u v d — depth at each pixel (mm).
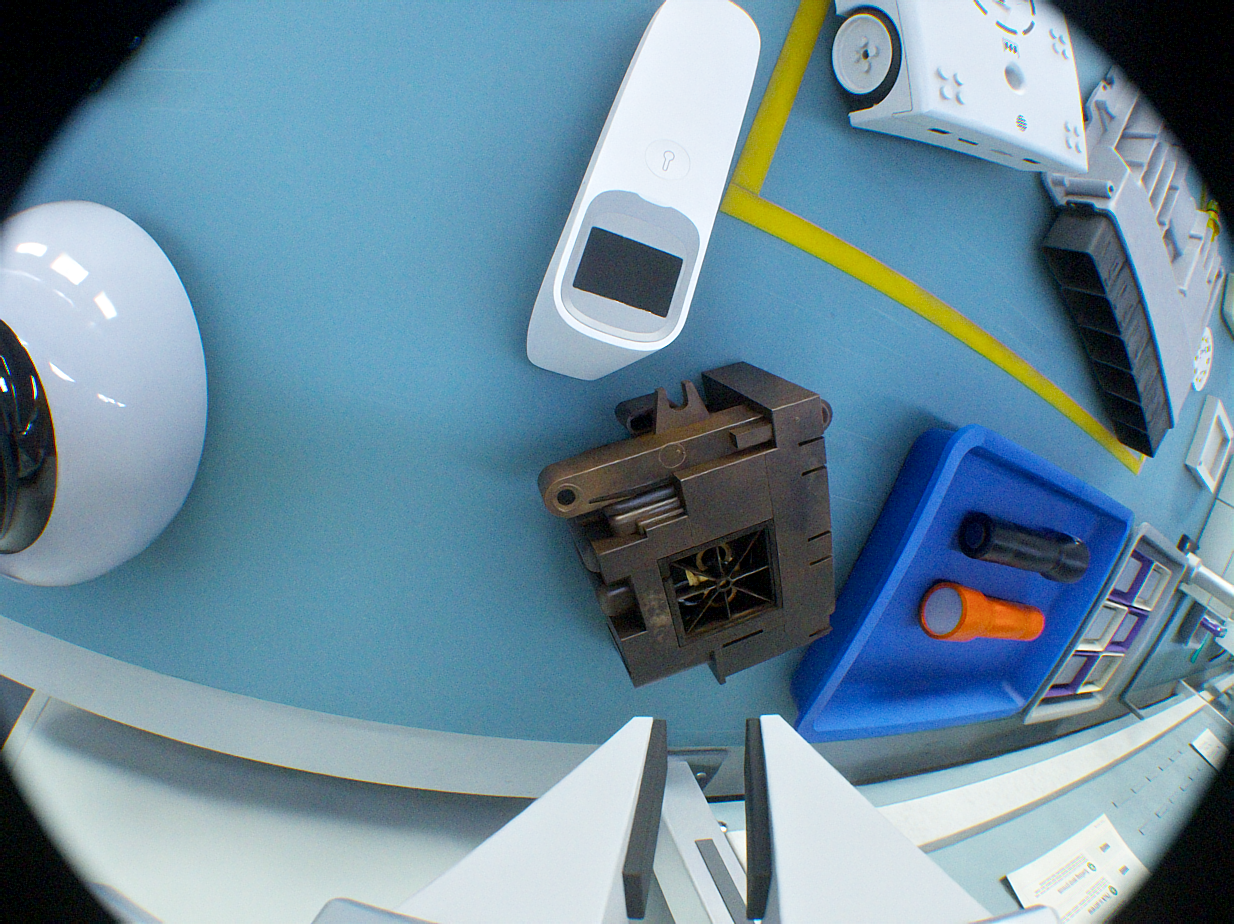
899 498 249
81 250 99
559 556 229
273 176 145
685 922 211
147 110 117
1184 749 495
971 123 142
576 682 258
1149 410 248
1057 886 247
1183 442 355
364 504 200
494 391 196
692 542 178
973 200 209
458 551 217
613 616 199
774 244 198
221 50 117
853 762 366
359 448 191
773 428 169
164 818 231
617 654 257
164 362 128
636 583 179
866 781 491
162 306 126
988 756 579
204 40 113
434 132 154
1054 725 497
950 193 205
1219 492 437
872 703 304
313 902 234
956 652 332
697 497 172
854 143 187
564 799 62
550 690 256
